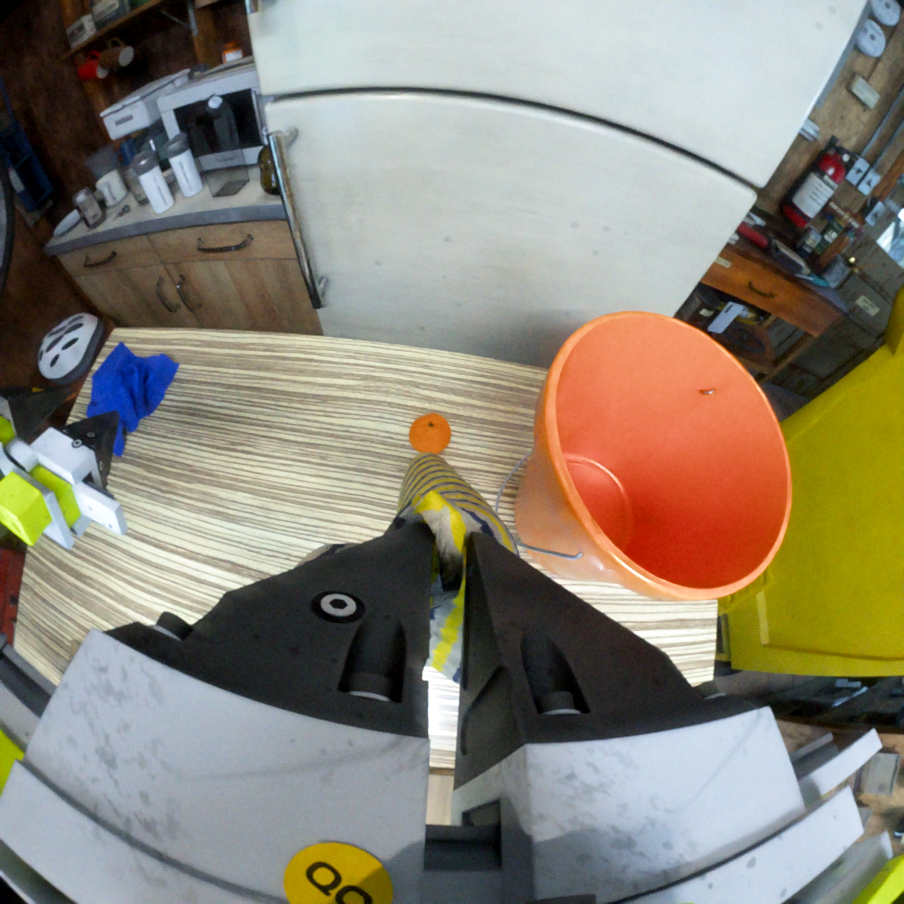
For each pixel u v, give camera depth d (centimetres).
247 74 44.2
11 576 46.0
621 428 47.5
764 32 12.9
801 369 152.1
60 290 79.3
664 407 41.0
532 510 37.6
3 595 42.0
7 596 43.3
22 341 67.2
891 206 53.6
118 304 91.8
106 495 14.1
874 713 52.2
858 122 37.1
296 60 26.0
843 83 29.7
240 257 77.5
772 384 169.7
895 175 42.7
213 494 48.5
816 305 82.5
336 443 53.4
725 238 41.8
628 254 50.1
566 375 33.6
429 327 74.1
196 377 55.7
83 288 81.8
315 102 32.2
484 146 38.1
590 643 5.5
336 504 50.0
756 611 89.4
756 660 84.6
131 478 47.6
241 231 69.8
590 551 24.6
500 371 60.6
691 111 26.7
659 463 46.0
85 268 73.4
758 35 13.7
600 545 23.0
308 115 33.9
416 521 9.7
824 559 67.0
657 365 37.0
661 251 47.8
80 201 50.6
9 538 53.1
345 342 60.4
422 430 49.8
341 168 42.2
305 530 48.2
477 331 73.5
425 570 7.1
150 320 101.0
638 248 48.5
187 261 77.4
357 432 54.3
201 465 49.9
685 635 46.1
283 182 38.6
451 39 24.7
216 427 52.5
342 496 50.5
